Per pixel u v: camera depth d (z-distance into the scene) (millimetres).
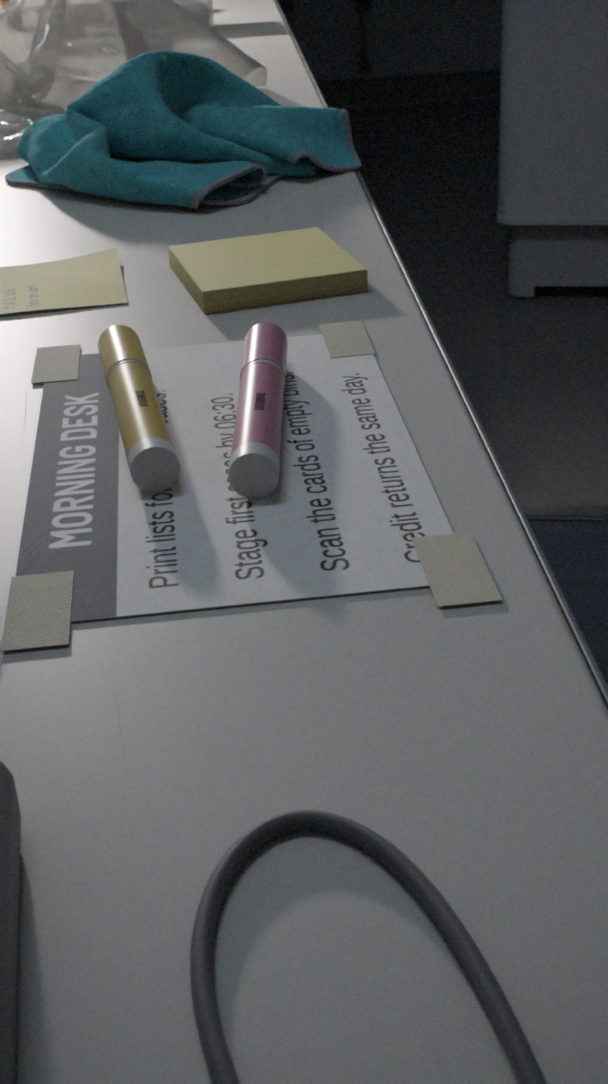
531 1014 248
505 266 3113
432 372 525
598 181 2734
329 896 277
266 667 351
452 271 3098
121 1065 242
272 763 316
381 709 332
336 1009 251
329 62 4678
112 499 438
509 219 2798
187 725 330
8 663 358
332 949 264
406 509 423
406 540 405
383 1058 241
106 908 276
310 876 282
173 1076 239
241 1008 252
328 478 445
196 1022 246
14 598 385
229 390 515
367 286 613
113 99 797
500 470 449
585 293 2922
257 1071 239
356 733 324
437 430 477
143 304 612
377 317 583
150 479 439
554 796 301
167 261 668
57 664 356
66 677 351
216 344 560
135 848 292
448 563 392
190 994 255
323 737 324
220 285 599
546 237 2831
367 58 4645
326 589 382
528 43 2630
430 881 274
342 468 451
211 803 304
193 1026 249
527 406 2402
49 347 565
